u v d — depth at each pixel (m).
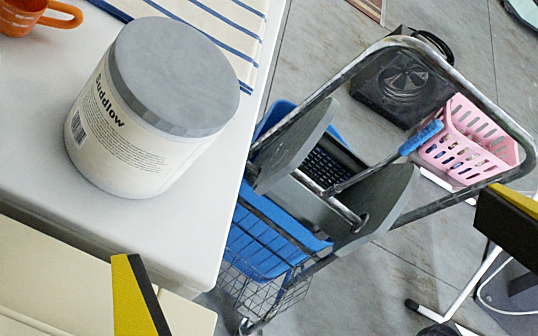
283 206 1.515
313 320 1.938
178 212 0.697
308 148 1.231
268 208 1.522
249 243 1.599
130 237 0.650
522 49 3.822
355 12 2.966
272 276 1.696
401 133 2.687
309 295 1.978
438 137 2.579
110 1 0.786
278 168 1.277
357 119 2.565
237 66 0.858
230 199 0.747
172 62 0.608
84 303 0.589
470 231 2.614
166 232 0.676
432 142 2.609
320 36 2.710
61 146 0.657
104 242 0.645
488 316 2.408
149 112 0.566
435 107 2.585
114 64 0.572
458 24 3.507
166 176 0.646
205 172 0.746
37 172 0.628
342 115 2.523
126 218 0.658
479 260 2.551
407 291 2.230
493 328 2.390
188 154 0.619
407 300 2.187
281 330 1.855
